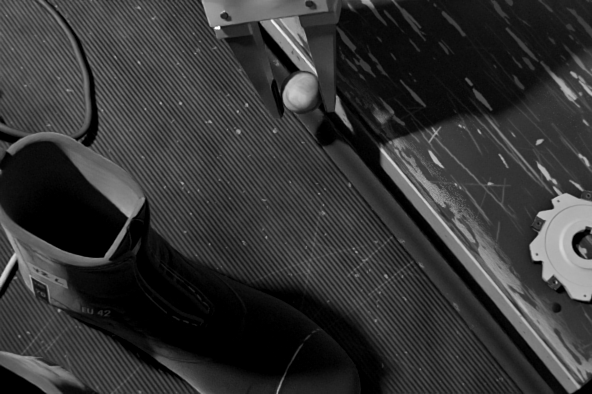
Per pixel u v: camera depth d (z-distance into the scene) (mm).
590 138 978
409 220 954
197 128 974
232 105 983
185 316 828
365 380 905
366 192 961
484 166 964
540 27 1014
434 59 997
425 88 986
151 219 943
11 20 1002
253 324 854
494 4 1020
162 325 822
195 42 1002
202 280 845
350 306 926
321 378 860
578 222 942
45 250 733
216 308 842
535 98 988
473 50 1002
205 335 836
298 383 854
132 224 734
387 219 954
